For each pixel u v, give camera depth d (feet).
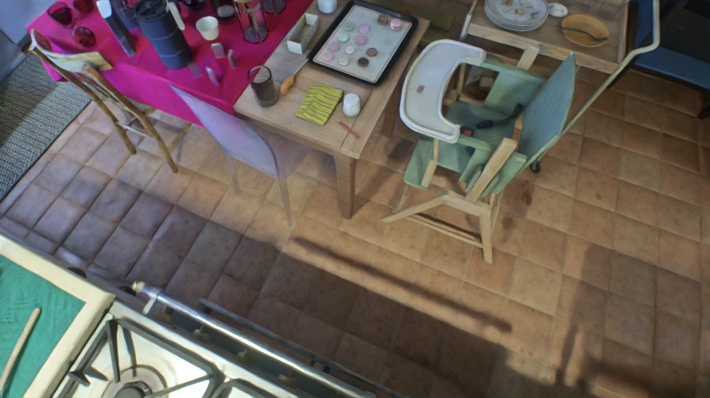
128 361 2.578
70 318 2.584
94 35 4.473
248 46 4.481
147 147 6.814
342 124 3.884
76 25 4.761
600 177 6.312
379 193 6.267
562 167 6.424
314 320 5.360
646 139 6.656
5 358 2.464
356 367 5.062
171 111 4.991
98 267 5.787
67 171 6.620
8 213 6.260
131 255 5.864
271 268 5.730
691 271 5.533
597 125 6.817
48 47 4.598
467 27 4.580
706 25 5.965
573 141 6.665
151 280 5.673
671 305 5.315
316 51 4.396
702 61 6.527
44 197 6.389
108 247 5.935
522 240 5.835
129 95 5.178
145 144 6.847
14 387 2.380
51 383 2.424
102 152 6.790
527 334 5.197
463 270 5.638
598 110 6.975
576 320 5.266
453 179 6.357
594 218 5.973
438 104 3.862
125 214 6.204
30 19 7.855
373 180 6.384
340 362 5.094
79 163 6.698
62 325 2.563
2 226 6.150
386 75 4.134
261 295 5.534
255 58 4.383
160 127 7.021
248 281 5.639
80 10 4.723
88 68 4.261
